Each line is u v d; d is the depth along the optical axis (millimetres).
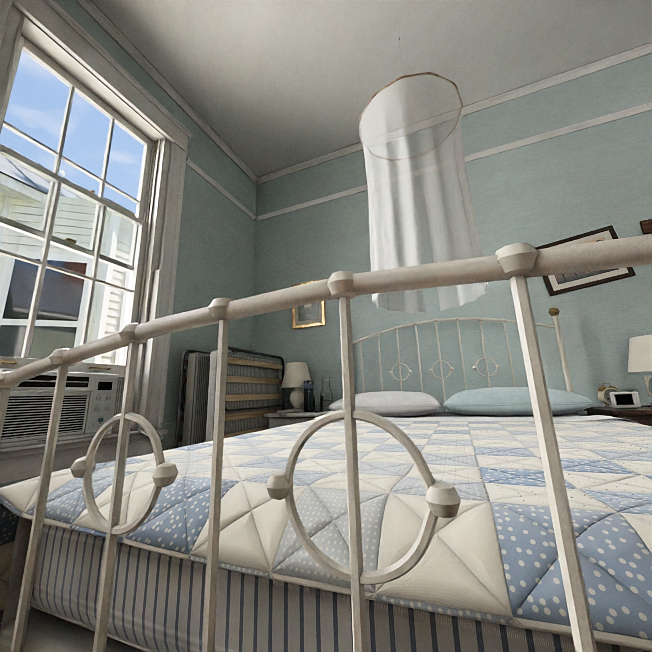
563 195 2137
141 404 1799
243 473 509
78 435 1448
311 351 2639
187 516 400
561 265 221
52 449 410
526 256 225
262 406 2228
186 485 454
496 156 2368
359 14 1877
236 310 326
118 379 1774
